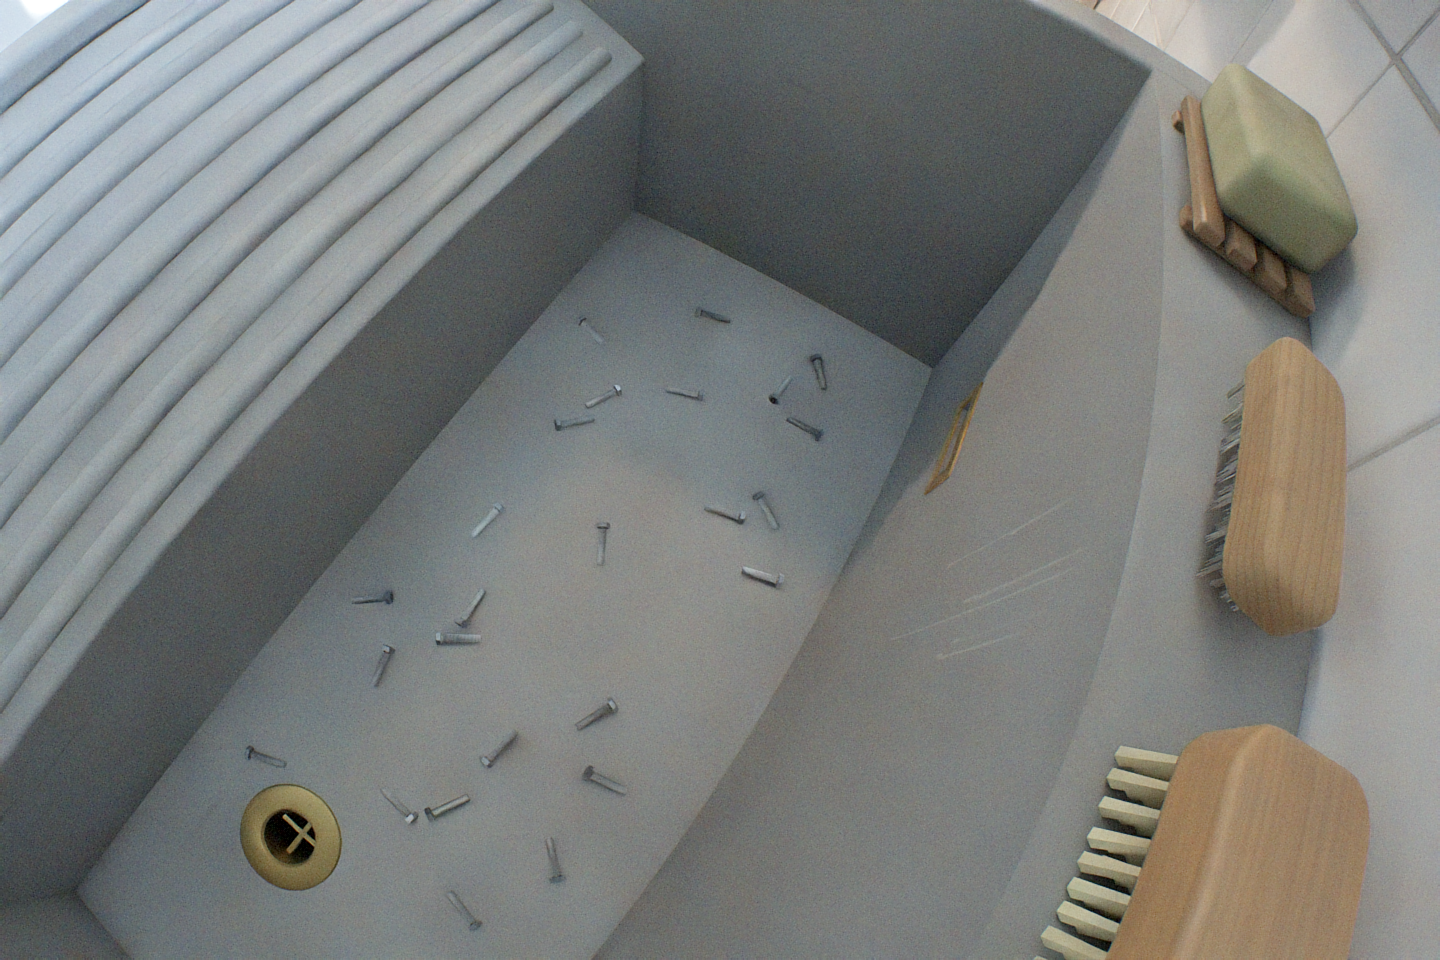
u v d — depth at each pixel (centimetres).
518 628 46.5
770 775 31.8
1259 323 16.4
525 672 45.0
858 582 40.2
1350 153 15.1
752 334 56.9
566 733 42.9
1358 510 11.3
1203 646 11.9
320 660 45.8
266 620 44.8
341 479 44.3
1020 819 11.4
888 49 35.3
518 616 46.9
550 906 37.3
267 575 42.0
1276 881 5.8
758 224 55.4
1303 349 12.1
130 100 32.9
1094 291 23.9
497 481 51.8
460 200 40.6
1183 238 18.3
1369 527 10.6
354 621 47.1
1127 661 12.1
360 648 46.2
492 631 46.4
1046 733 12.6
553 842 39.4
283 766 41.7
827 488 50.0
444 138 40.4
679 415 53.6
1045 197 35.3
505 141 41.8
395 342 41.3
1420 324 10.3
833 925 15.6
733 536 48.7
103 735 33.3
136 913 36.3
